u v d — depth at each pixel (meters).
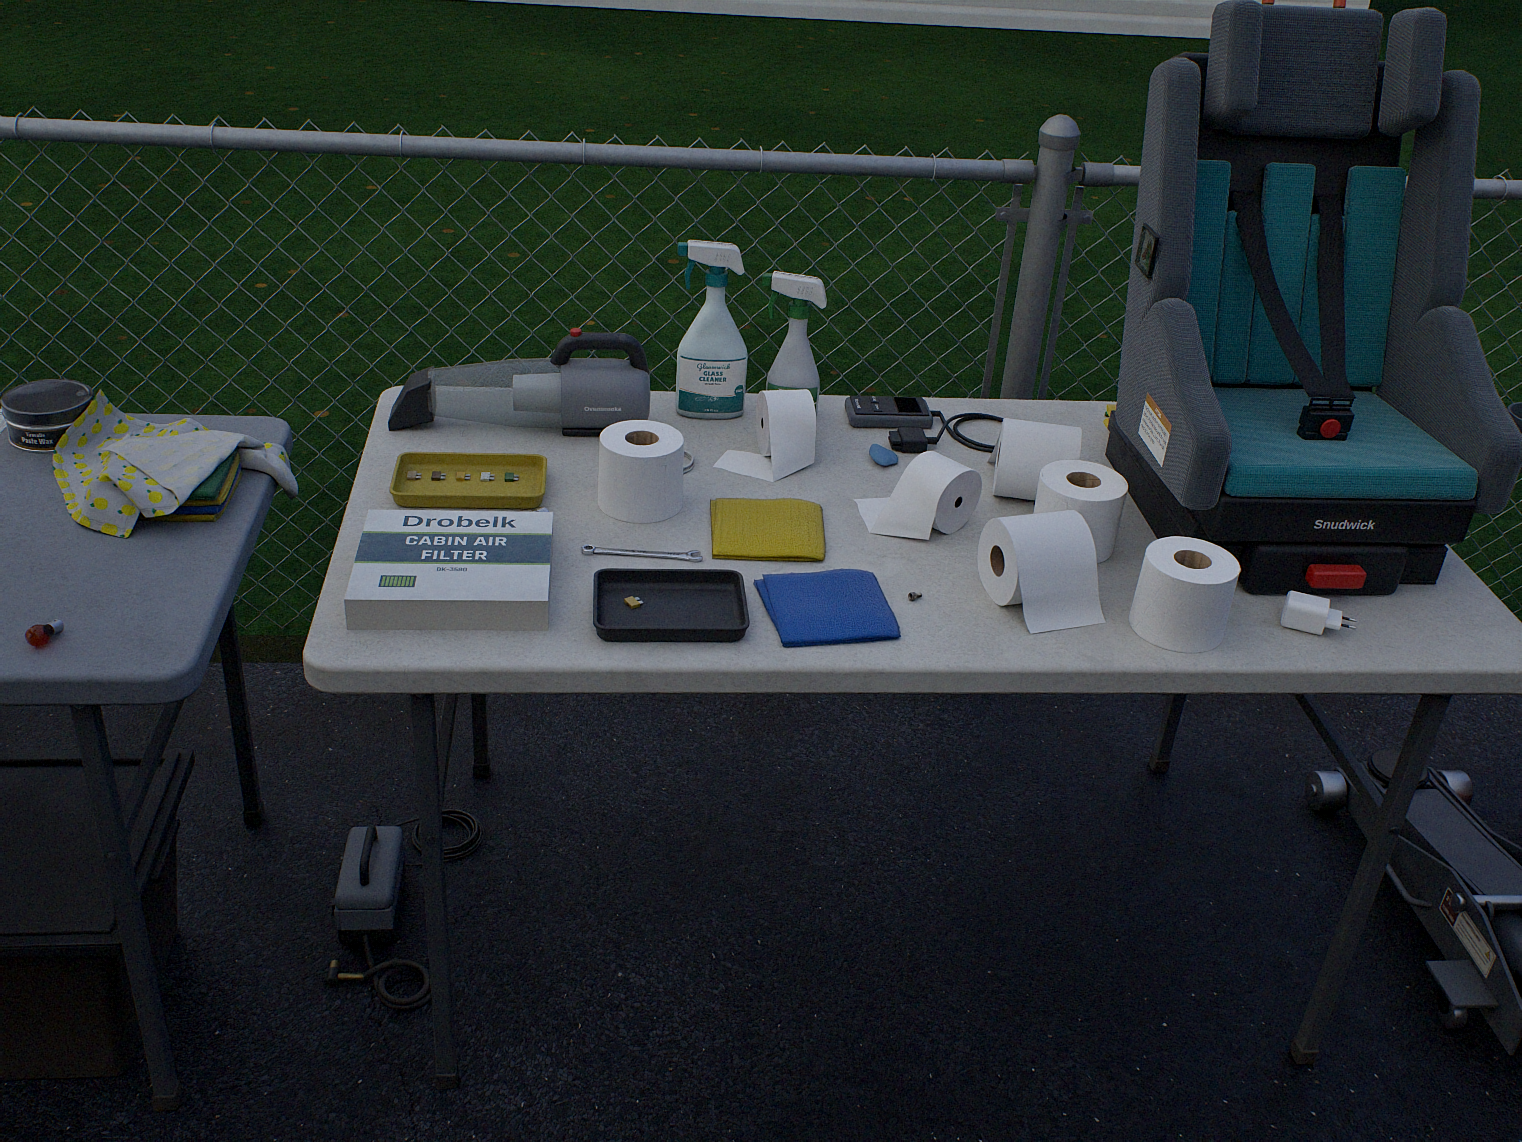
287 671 2.888
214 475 1.932
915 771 2.756
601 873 2.470
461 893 2.410
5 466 1.999
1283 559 1.901
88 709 1.673
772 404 2.123
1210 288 2.051
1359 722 2.985
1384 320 2.087
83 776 2.133
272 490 2.040
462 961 2.287
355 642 1.707
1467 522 1.897
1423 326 2.008
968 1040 2.222
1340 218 2.049
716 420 2.268
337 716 2.779
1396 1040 2.281
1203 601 1.769
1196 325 1.917
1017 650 1.786
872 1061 2.176
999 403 2.392
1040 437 2.059
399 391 2.279
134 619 1.717
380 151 2.463
